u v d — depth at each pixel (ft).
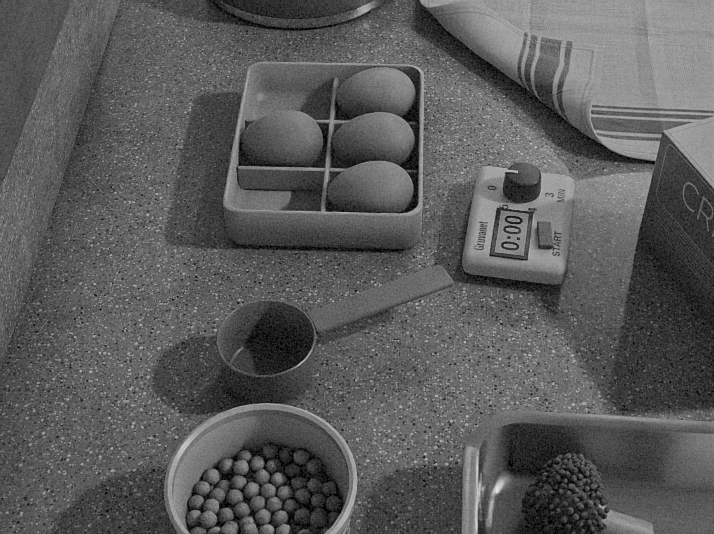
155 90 2.882
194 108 2.832
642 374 2.260
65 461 2.134
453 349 2.307
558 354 2.296
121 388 2.248
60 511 2.062
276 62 2.771
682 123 2.772
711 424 1.998
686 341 2.316
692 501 2.049
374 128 2.544
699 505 2.043
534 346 2.311
